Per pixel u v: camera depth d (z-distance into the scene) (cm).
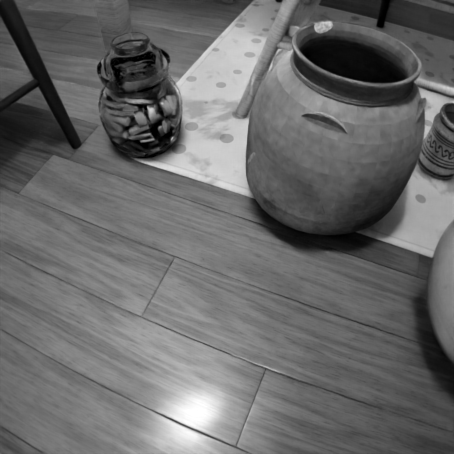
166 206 75.8
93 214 74.2
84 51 111.9
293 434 51.4
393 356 58.3
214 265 68.1
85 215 74.1
